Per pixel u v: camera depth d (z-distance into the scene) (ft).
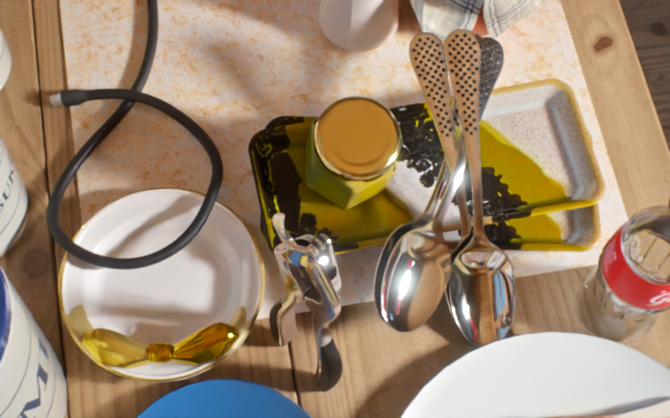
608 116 2.625
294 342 2.387
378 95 2.627
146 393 2.335
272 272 2.444
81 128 2.574
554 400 2.328
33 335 2.042
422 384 2.356
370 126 2.265
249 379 2.352
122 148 2.556
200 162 2.546
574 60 2.678
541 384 2.330
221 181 2.447
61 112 2.596
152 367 2.294
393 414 2.329
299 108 2.608
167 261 2.431
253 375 2.356
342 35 2.612
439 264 2.345
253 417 2.290
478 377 2.316
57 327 2.389
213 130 2.580
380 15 2.552
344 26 2.582
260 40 2.680
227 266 2.423
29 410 2.065
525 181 2.462
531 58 2.677
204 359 2.277
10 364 1.893
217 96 2.616
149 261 2.349
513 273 2.368
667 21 6.184
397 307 2.313
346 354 2.379
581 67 2.677
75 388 2.336
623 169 2.570
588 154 2.451
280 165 2.463
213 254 2.440
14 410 1.994
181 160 2.547
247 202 2.509
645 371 2.323
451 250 2.474
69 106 2.585
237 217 2.418
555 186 2.458
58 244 2.464
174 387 2.341
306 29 2.695
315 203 2.429
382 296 2.283
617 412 2.318
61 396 2.267
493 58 2.432
